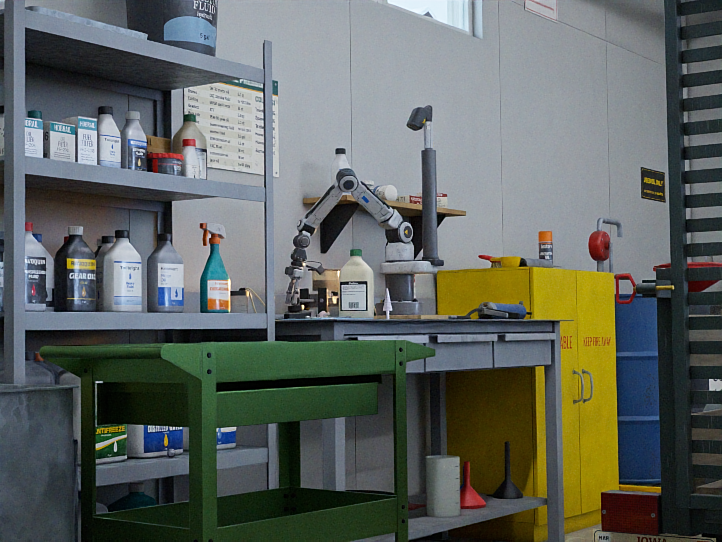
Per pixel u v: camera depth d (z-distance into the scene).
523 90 6.340
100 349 2.553
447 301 5.537
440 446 5.394
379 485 5.189
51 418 2.535
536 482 5.273
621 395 6.023
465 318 4.556
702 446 2.914
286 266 4.752
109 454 3.465
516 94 6.279
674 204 2.943
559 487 5.095
